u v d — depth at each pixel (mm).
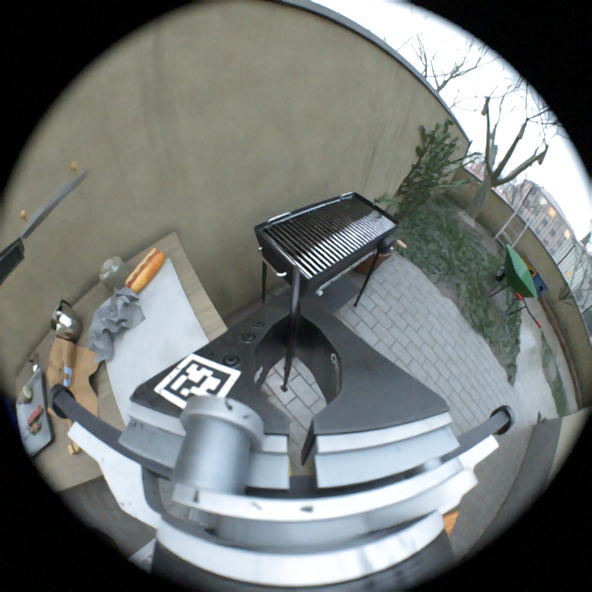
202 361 50
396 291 1525
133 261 487
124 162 284
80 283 371
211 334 395
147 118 236
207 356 53
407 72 438
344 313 1369
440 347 1264
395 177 1378
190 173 474
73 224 255
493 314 1512
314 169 814
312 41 228
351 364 58
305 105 492
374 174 1155
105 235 378
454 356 1223
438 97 679
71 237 268
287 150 640
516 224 2200
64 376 213
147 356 339
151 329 375
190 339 378
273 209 861
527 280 1277
